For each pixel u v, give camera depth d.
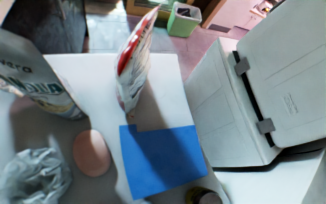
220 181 0.548
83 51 0.406
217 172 0.699
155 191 0.164
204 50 1.447
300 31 0.404
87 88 0.130
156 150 0.205
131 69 0.120
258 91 0.508
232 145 0.567
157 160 0.197
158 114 0.261
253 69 0.510
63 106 0.063
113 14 0.635
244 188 0.420
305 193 0.271
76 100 0.090
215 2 1.342
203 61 0.623
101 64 0.167
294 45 0.419
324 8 0.359
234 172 0.618
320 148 0.492
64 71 0.089
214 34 1.676
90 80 0.139
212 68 0.583
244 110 0.506
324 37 0.370
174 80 0.329
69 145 0.075
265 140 0.522
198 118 0.707
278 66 0.454
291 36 0.421
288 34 0.425
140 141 0.185
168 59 0.332
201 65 0.635
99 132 0.133
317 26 0.376
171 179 0.202
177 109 0.308
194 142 0.283
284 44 0.435
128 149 0.158
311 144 0.604
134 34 0.126
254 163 0.511
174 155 0.231
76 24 0.258
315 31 0.381
